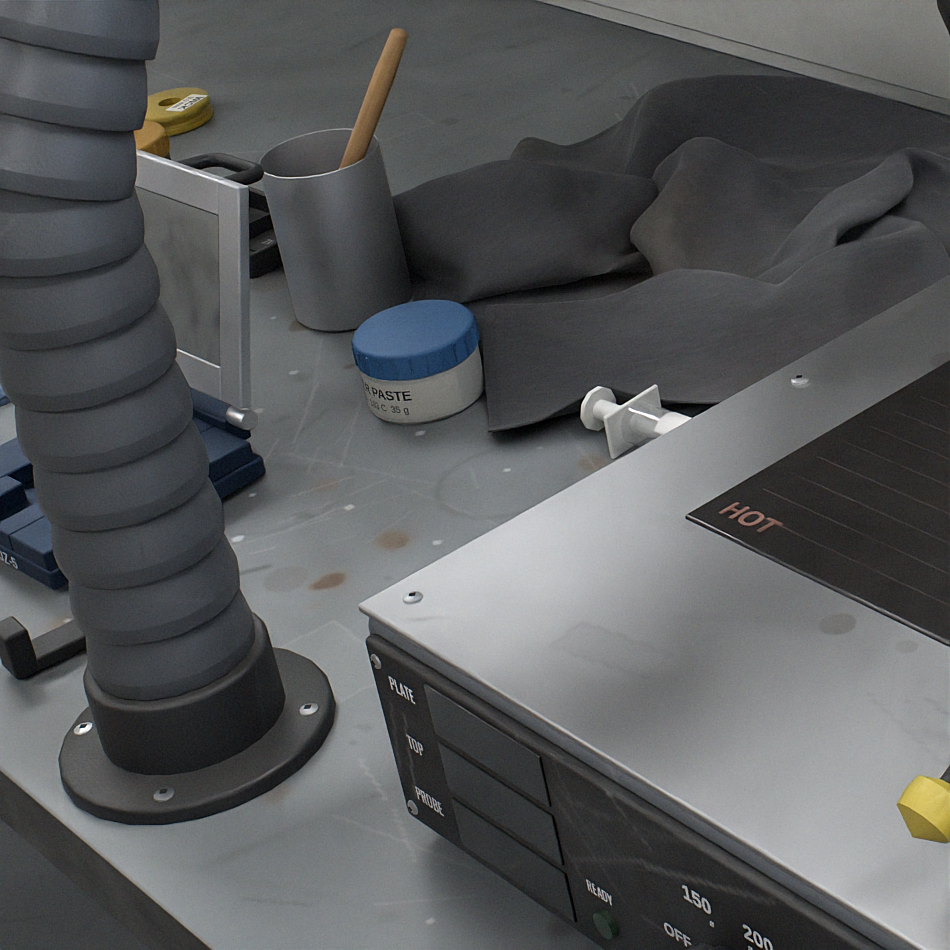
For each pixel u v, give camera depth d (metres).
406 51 1.393
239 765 0.791
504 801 0.690
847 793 0.617
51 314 0.724
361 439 0.991
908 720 0.641
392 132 1.285
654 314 1.021
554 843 0.677
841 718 0.645
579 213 1.084
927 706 0.645
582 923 0.686
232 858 0.761
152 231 0.979
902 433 0.771
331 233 1.059
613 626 0.697
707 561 0.721
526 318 1.034
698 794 0.625
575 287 1.087
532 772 0.669
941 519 0.723
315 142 1.095
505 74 1.340
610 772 0.647
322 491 0.958
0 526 0.924
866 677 0.660
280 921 0.731
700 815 0.618
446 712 0.696
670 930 0.646
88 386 0.734
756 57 1.304
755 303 1.003
